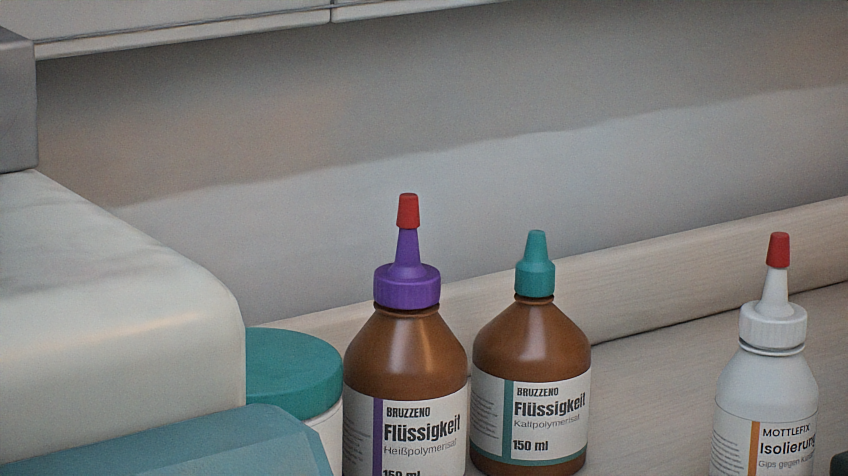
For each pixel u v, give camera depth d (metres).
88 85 0.884
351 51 0.961
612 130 1.074
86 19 0.806
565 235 1.075
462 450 0.867
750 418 0.852
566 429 0.893
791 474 0.860
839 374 1.032
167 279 0.462
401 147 0.995
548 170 1.055
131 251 0.477
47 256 0.473
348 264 0.996
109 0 0.809
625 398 0.996
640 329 1.077
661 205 1.111
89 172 0.896
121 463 0.433
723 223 1.106
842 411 0.986
